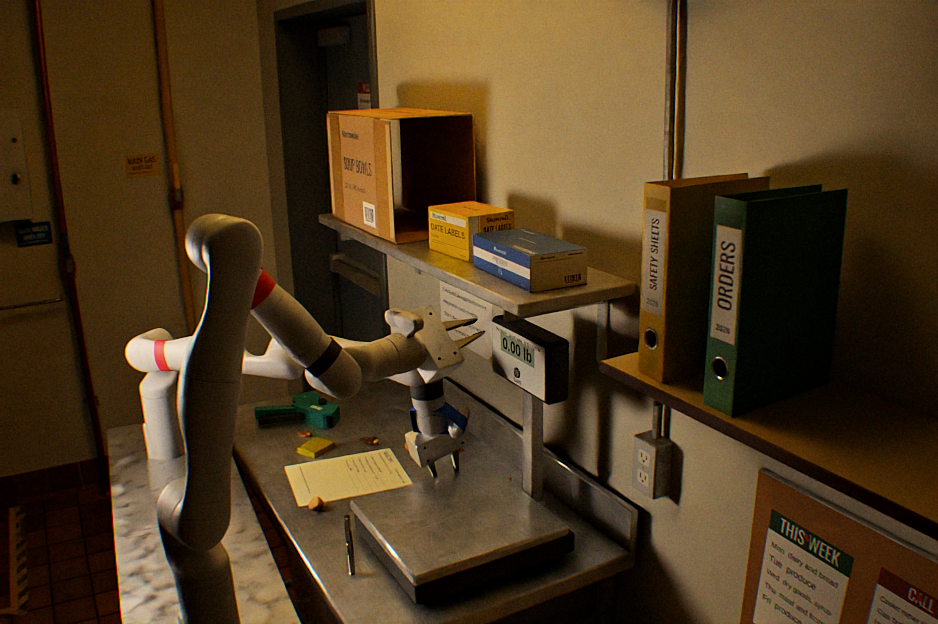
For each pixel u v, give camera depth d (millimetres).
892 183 1057
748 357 1063
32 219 3371
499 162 1959
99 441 3648
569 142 1697
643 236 1186
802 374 1138
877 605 1155
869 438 998
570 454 1885
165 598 1475
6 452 3531
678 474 1553
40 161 3332
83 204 3463
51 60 3256
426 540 1586
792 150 1198
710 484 1476
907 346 1075
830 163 1142
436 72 2172
